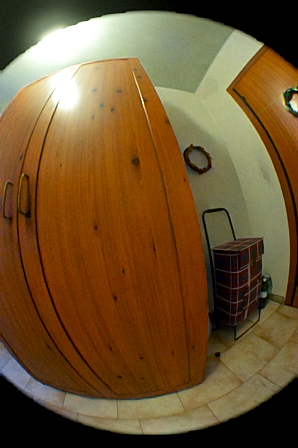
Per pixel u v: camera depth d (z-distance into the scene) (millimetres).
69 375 186
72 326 245
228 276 652
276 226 766
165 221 318
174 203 321
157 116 346
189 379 269
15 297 213
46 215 268
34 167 263
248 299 590
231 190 1083
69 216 279
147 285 295
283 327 370
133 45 398
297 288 481
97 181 299
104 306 271
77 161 295
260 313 679
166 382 255
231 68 458
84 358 229
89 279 273
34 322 212
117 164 312
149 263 301
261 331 486
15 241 234
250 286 603
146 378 249
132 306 283
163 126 344
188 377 271
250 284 614
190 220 324
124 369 245
